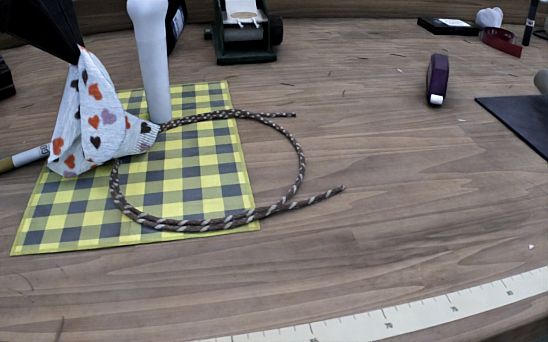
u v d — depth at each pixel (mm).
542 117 509
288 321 260
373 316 264
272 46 681
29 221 317
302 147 428
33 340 228
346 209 352
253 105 501
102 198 348
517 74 646
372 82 573
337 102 516
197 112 480
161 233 317
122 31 753
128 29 762
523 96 561
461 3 886
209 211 341
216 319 258
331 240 321
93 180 368
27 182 362
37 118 467
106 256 295
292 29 765
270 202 356
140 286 275
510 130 481
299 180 374
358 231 330
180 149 415
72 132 339
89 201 343
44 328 238
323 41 712
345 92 541
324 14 838
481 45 762
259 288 281
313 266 299
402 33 781
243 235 322
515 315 262
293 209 349
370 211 350
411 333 254
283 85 552
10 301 250
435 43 744
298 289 281
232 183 373
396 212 350
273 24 619
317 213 346
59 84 550
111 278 279
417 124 479
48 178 367
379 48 696
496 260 306
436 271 297
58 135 336
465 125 484
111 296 266
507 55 726
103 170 381
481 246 319
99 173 377
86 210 334
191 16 777
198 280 283
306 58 639
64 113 332
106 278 278
